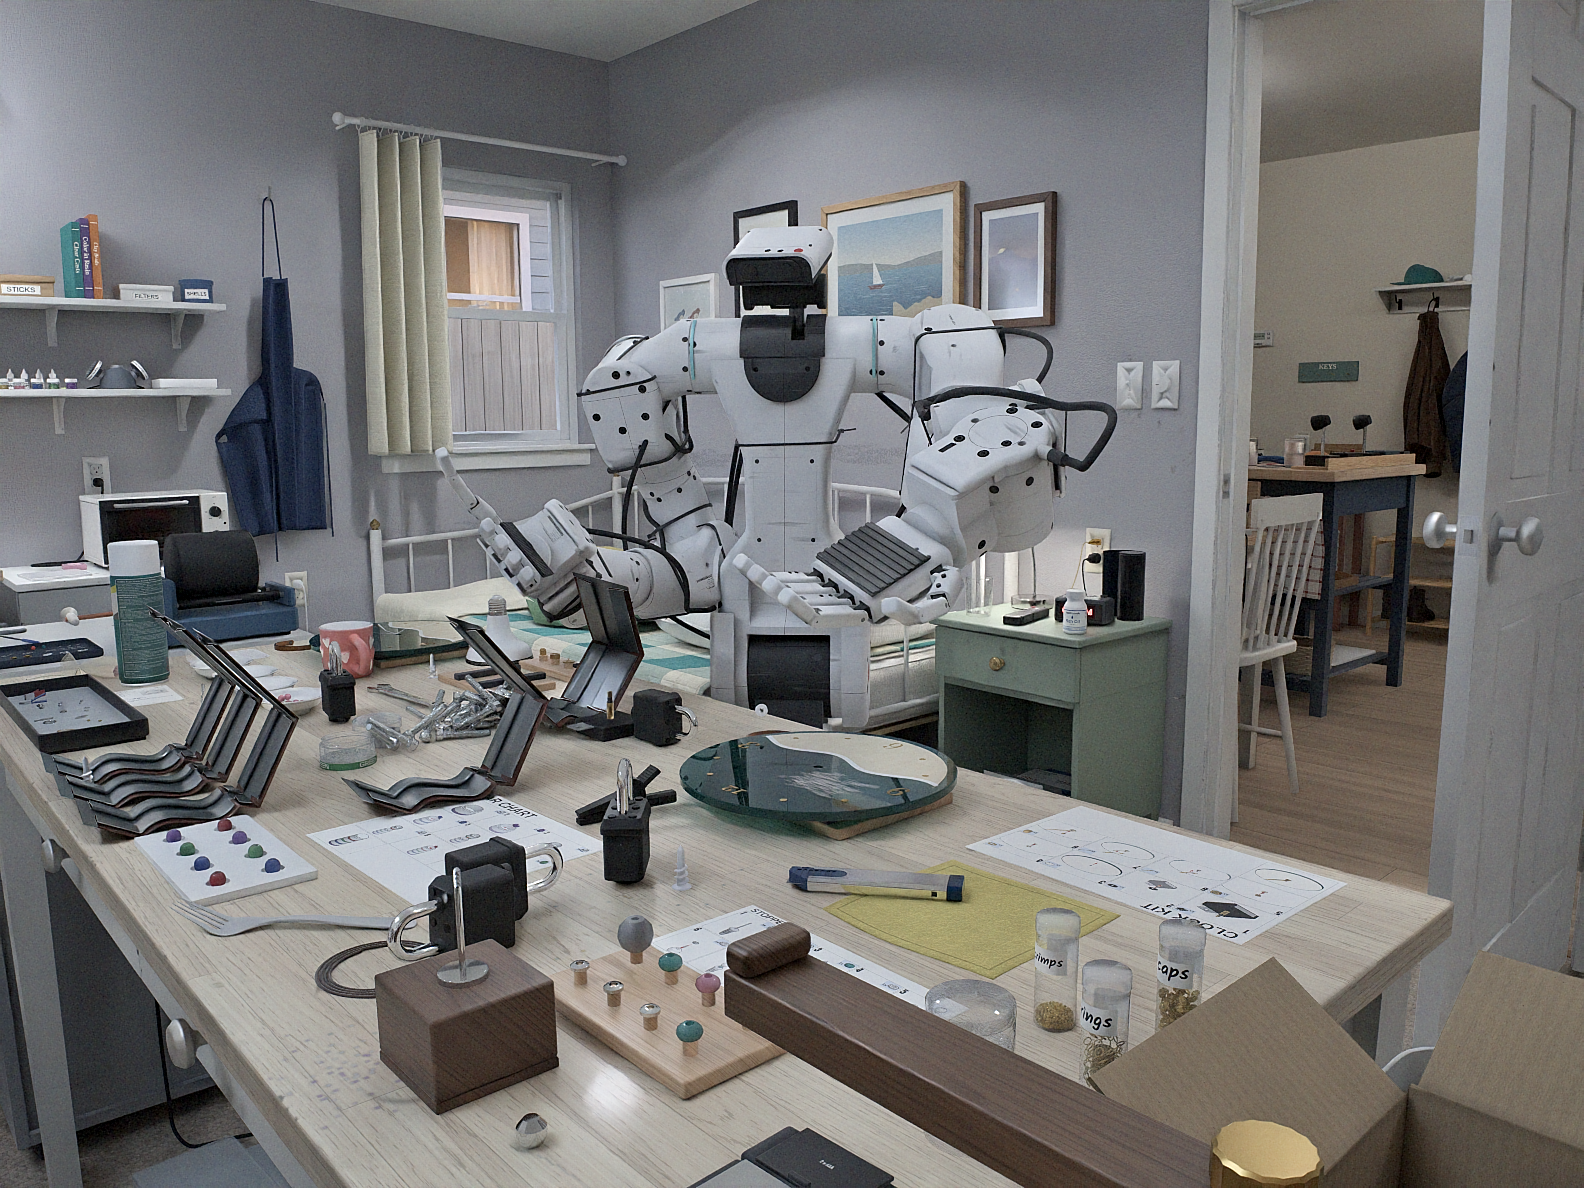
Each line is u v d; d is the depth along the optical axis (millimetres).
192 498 3321
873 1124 571
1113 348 2969
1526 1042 586
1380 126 5445
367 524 4033
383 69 3895
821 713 1664
